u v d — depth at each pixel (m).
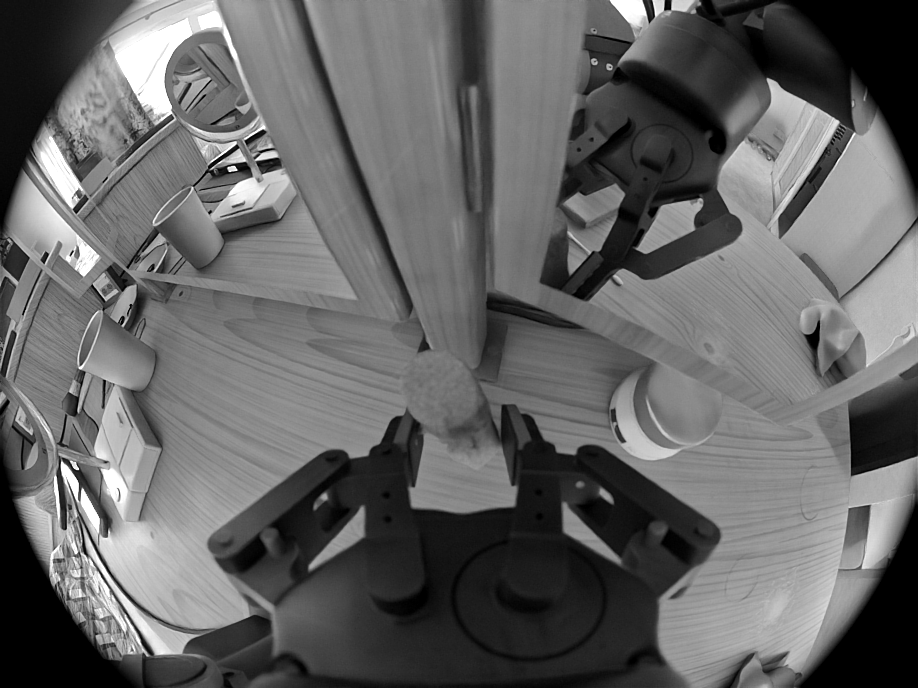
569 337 0.220
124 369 0.192
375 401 0.210
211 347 0.242
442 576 0.053
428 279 0.123
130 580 0.126
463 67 0.053
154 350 0.251
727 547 0.138
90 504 0.144
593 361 0.211
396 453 0.099
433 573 0.053
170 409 0.216
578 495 0.094
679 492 0.165
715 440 0.176
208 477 0.188
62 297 0.205
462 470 0.187
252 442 0.201
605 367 0.208
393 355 0.224
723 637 0.101
